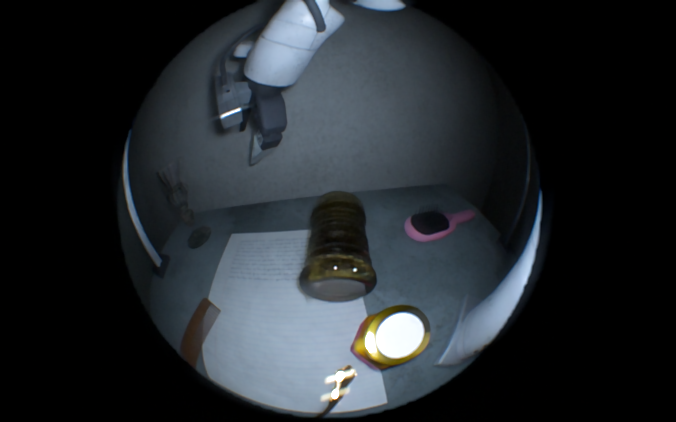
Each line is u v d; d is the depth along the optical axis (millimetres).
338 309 140
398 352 57
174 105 169
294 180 397
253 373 55
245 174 360
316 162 381
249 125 296
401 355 53
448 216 216
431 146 401
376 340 70
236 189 376
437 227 211
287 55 83
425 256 190
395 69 259
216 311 111
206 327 85
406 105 322
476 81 215
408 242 218
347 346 100
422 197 334
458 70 215
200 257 183
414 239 215
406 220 241
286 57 85
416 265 179
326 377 67
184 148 264
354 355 90
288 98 281
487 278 114
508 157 614
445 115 341
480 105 296
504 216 809
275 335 108
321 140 352
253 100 141
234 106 110
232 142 306
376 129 355
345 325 122
